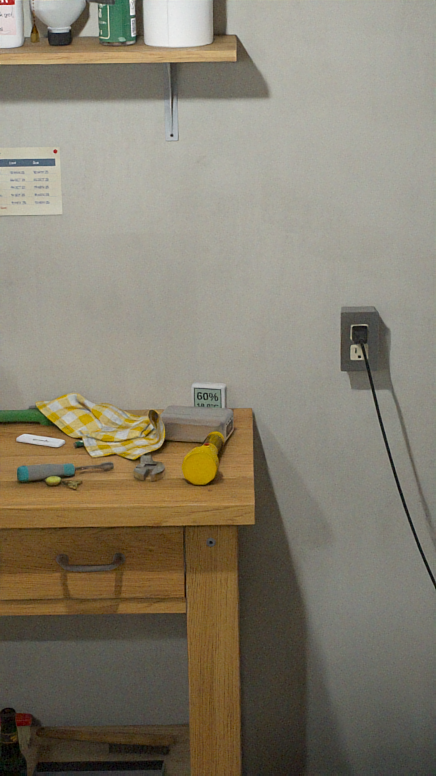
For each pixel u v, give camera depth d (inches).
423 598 150.52
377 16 137.09
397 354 144.58
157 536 129.58
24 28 137.57
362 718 153.67
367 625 151.25
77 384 145.52
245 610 150.97
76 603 131.35
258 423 146.32
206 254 142.40
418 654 151.95
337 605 150.77
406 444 146.72
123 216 141.59
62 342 144.54
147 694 153.22
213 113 139.26
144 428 139.13
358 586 150.27
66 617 151.28
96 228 141.88
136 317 143.90
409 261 142.42
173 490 129.34
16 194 141.10
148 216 141.58
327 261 142.47
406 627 151.27
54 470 131.18
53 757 148.73
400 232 141.77
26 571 130.42
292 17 137.16
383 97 138.81
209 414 138.31
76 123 139.57
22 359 144.96
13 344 144.62
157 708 153.58
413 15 137.05
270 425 146.36
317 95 138.80
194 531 129.53
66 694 153.28
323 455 147.05
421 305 143.42
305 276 142.83
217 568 130.32
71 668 152.60
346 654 152.02
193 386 142.07
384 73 138.29
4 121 139.58
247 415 143.84
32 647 152.08
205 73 138.40
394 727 153.87
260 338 144.30
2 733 136.28
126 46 132.58
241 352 144.64
